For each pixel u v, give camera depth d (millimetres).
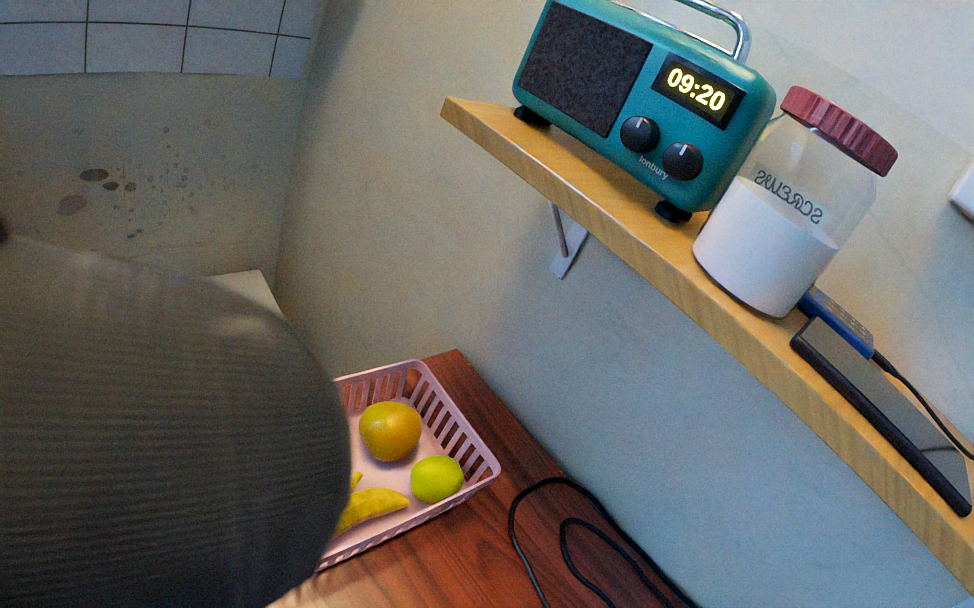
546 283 596
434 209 731
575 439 602
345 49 861
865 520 351
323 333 1120
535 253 601
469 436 512
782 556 415
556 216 483
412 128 740
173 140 871
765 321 268
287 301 1277
